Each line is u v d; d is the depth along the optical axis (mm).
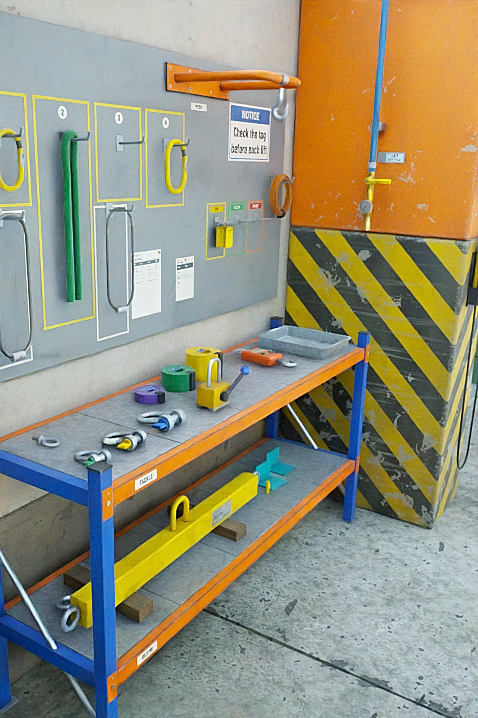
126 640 1790
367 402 2980
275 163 2772
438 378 2785
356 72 2686
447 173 2587
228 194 2519
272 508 2492
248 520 2404
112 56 1903
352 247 2857
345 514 3004
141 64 2007
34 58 1682
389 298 2820
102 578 1561
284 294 3081
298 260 3006
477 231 2701
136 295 2170
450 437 2939
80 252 1881
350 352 2712
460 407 3005
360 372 2812
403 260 2753
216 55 2339
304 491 2628
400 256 2756
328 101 2772
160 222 2210
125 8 1938
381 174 2723
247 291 2760
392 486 3006
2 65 1608
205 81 2092
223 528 2283
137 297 2176
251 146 2594
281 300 3066
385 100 2650
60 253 1866
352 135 2751
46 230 1810
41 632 1761
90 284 1986
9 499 1888
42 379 1915
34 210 1764
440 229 2647
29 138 1711
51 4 1718
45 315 1859
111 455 1712
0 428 1817
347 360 2635
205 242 2447
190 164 2292
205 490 2612
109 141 1950
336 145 2796
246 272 2727
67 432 1845
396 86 2616
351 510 2983
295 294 3051
